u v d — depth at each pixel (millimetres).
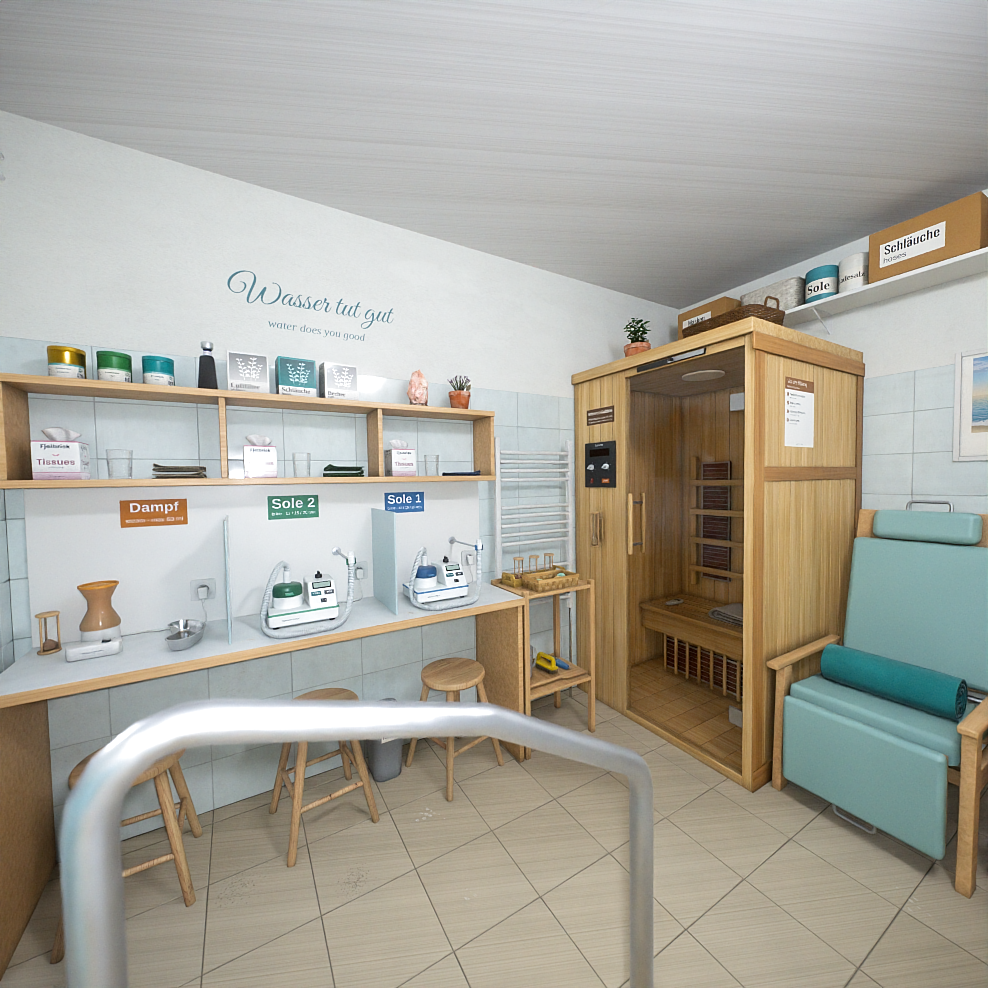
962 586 1731
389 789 1851
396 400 2095
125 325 1572
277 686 1859
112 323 1553
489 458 2169
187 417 1673
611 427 2401
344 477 1785
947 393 1990
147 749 324
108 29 1157
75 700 1528
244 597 1769
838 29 1187
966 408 1936
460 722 460
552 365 2578
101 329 1538
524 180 1767
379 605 1889
